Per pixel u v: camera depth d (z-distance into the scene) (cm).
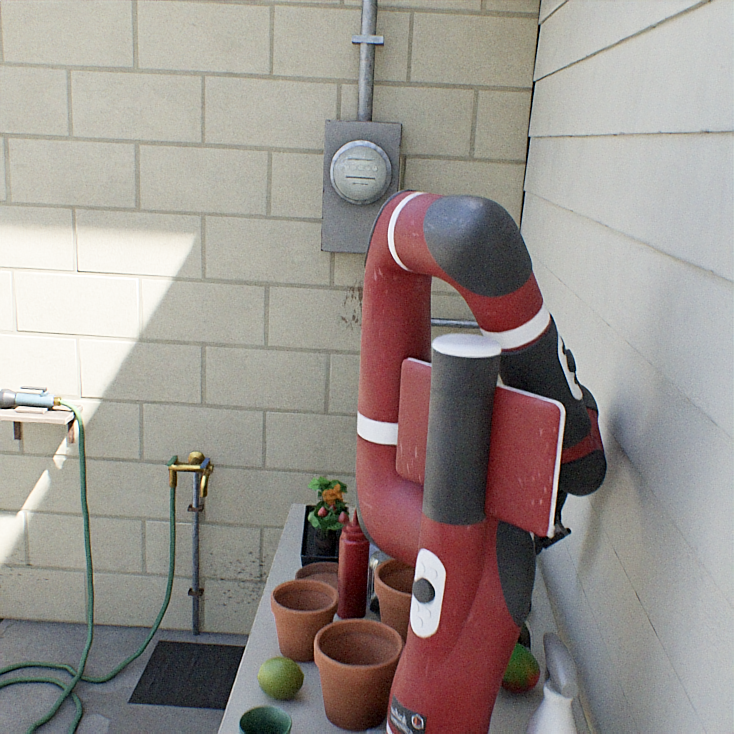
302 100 258.5
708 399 97.9
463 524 106.7
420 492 120.9
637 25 138.5
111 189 267.2
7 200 269.4
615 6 155.8
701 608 97.5
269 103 259.1
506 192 262.4
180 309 275.4
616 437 136.8
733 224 94.0
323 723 132.9
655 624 112.1
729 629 89.6
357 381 278.6
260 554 294.8
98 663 281.9
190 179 265.4
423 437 114.8
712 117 101.8
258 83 257.8
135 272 273.0
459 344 102.4
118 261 272.4
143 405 283.6
